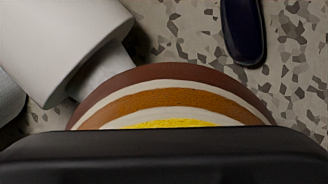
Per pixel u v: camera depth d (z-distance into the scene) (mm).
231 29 338
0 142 413
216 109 264
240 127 110
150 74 290
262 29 343
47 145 95
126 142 96
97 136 102
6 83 380
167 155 86
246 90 303
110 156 86
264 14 340
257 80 352
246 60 343
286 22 338
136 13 360
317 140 352
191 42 356
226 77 301
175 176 86
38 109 397
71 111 391
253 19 333
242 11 332
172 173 86
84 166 85
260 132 105
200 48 356
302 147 92
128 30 358
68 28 321
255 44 338
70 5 324
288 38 340
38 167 85
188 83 281
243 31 336
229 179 87
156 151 89
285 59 344
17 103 389
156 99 265
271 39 343
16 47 323
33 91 331
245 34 337
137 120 253
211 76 295
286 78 347
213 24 350
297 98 349
